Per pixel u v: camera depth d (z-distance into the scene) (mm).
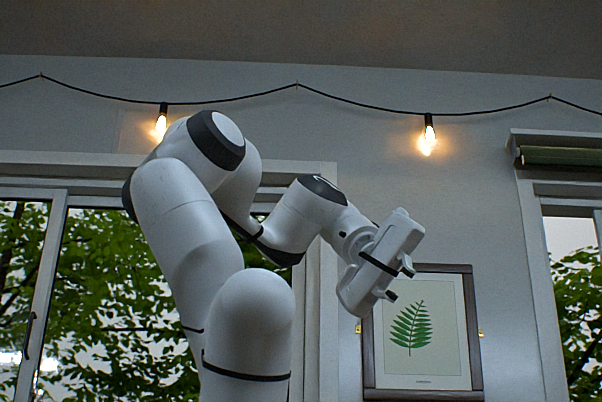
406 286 2496
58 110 2818
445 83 2951
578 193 2768
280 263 1788
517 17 2793
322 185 1769
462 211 2666
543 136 2749
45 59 2939
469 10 2776
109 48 2924
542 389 2353
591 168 2780
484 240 2611
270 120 2829
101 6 2783
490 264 2566
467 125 2854
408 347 2391
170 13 2805
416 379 2340
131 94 2866
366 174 2727
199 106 2849
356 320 2448
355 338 2417
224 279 1295
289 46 2911
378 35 2867
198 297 1287
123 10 2796
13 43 2906
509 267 2563
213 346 1176
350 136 2807
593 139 2754
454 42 2883
